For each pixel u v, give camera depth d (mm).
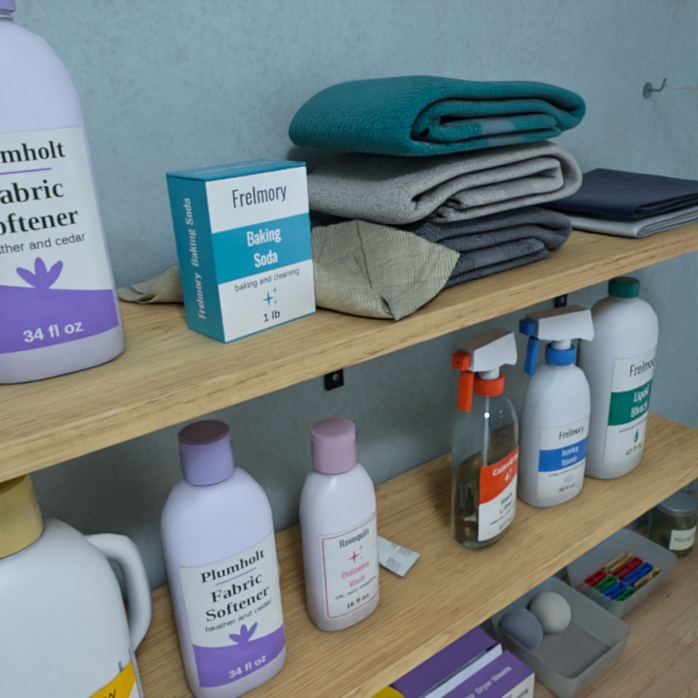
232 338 476
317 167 697
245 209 457
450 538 777
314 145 590
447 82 520
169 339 487
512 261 611
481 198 554
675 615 1170
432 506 836
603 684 1046
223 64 609
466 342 681
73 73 539
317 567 624
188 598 538
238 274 466
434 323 521
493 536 750
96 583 470
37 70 377
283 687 598
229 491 528
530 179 599
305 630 658
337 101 566
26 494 438
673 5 974
